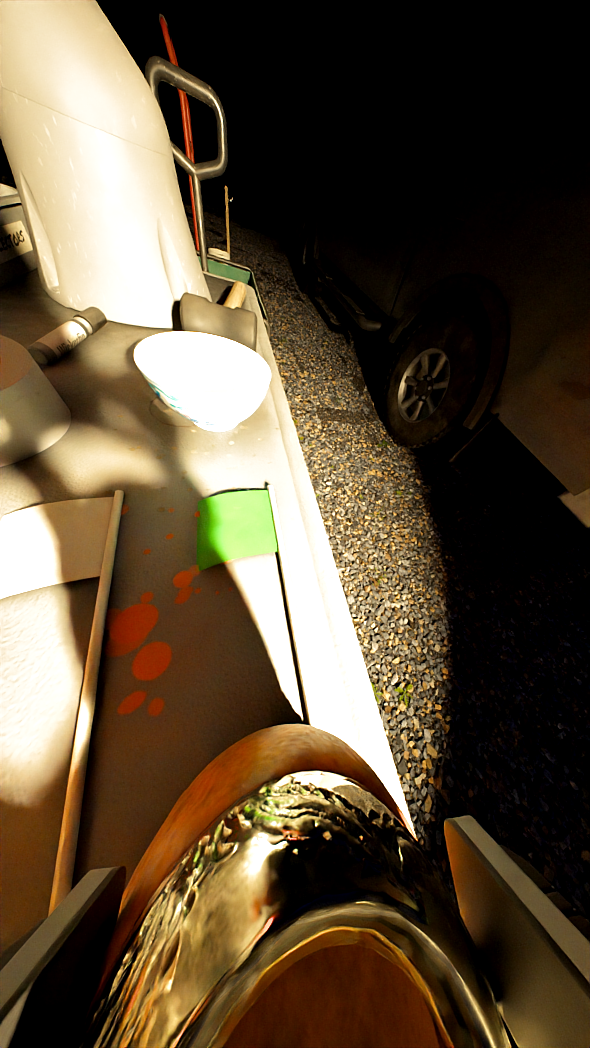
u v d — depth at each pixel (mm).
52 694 108
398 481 1483
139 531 163
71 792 91
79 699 110
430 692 831
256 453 240
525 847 660
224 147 535
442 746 752
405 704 782
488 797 710
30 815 89
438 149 1176
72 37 176
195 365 242
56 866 82
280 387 328
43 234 255
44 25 168
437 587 1106
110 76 194
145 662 125
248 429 258
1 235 265
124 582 143
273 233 6254
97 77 190
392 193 1488
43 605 125
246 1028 59
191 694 124
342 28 4869
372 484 1389
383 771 129
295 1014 61
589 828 732
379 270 1688
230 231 4686
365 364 2488
